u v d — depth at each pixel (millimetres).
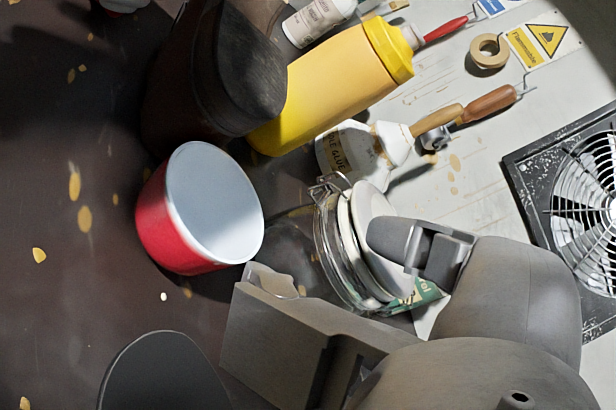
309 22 585
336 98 321
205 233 255
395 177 638
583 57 477
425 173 608
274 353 94
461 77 607
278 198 380
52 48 202
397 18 714
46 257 162
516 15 564
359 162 473
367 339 88
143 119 247
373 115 692
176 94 229
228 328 105
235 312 103
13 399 112
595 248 420
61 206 181
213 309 250
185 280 240
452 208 569
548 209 481
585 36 477
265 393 94
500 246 99
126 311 193
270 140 356
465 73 604
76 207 189
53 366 140
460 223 556
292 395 89
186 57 234
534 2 544
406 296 265
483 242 107
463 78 605
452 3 647
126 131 243
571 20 495
